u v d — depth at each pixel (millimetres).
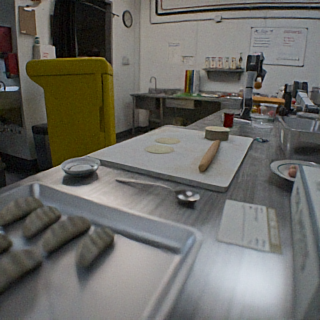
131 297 216
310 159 610
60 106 1914
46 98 1877
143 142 754
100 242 271
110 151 649
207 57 3966
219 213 374
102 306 205
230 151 680
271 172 557
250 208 386
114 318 193
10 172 2777
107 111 1949
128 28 4177
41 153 2747
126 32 4146
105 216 339
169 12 4117
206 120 1597
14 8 2237
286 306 203
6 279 209
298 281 210
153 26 4387
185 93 3946
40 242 288
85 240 258
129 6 4066
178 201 411
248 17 3573
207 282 237
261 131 1283
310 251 197
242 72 3909
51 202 383
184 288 230
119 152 642
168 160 587
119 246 290
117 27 3884
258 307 204
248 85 1563
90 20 4988
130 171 543
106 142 2035
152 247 290
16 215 323
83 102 1912
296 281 218
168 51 4401
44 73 1780
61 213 358
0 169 1765
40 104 2808
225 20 3775
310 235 212
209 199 420
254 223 343
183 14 4063
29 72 1760
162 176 507
